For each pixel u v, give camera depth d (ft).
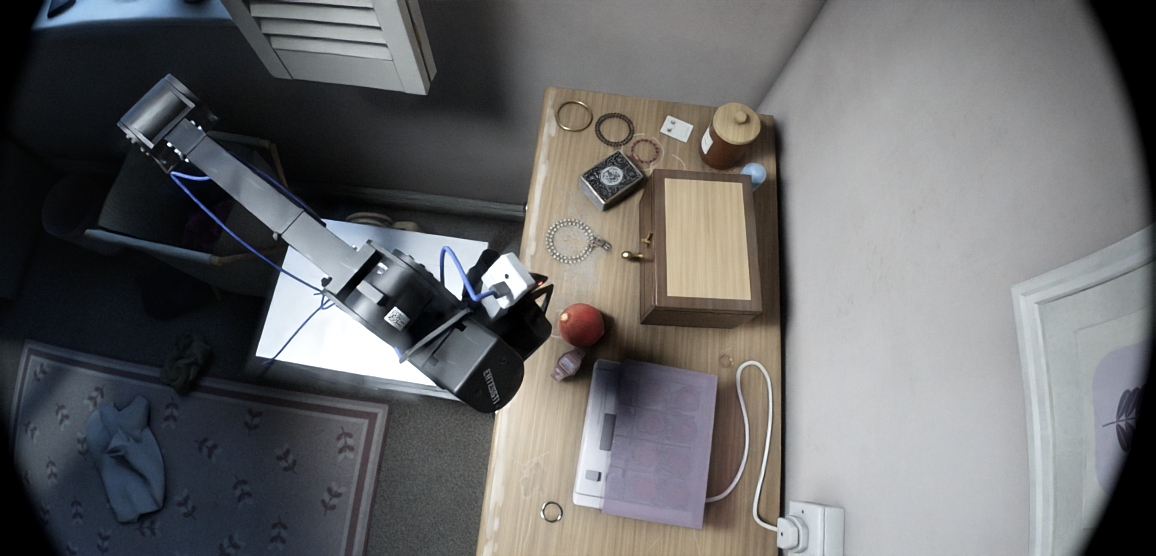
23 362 5.292
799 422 2.576
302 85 4.048
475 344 1.427
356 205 6.186
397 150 4.938
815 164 2.742
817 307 2.550
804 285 2.721
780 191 3.184
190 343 5.519
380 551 4.998
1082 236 1.127
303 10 2.474
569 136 3.145
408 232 3.480
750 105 3.732
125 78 4.056
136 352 5.468
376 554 4.986
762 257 2.953
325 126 4.633
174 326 5.593
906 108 1.959
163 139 1.700
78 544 4.708
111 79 4.073
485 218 6.182
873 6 2.244
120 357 5.436
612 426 2.307
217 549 4.868
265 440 5.255
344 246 1.470
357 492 5.152
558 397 2.648
